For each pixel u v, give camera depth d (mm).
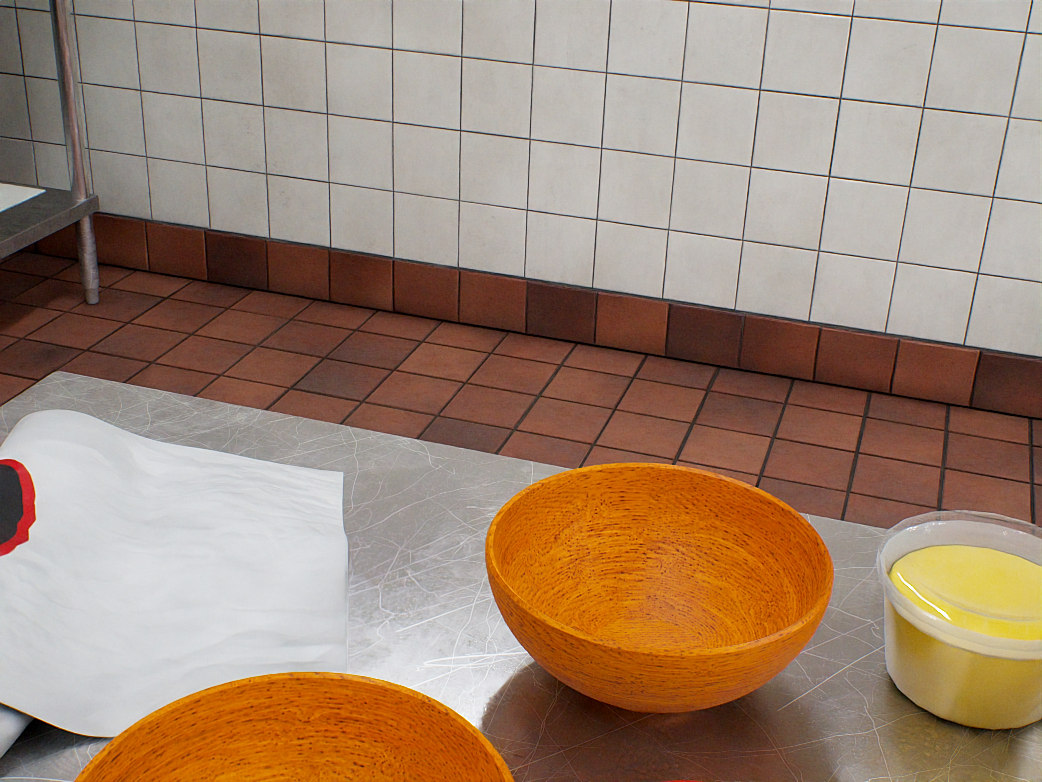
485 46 2754
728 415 2679
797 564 485
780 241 2730
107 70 3055
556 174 2821
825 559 464
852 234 2678
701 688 423
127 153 3131
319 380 2751
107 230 3230
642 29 2640
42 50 3087
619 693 429
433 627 509
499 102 2794
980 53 2466
